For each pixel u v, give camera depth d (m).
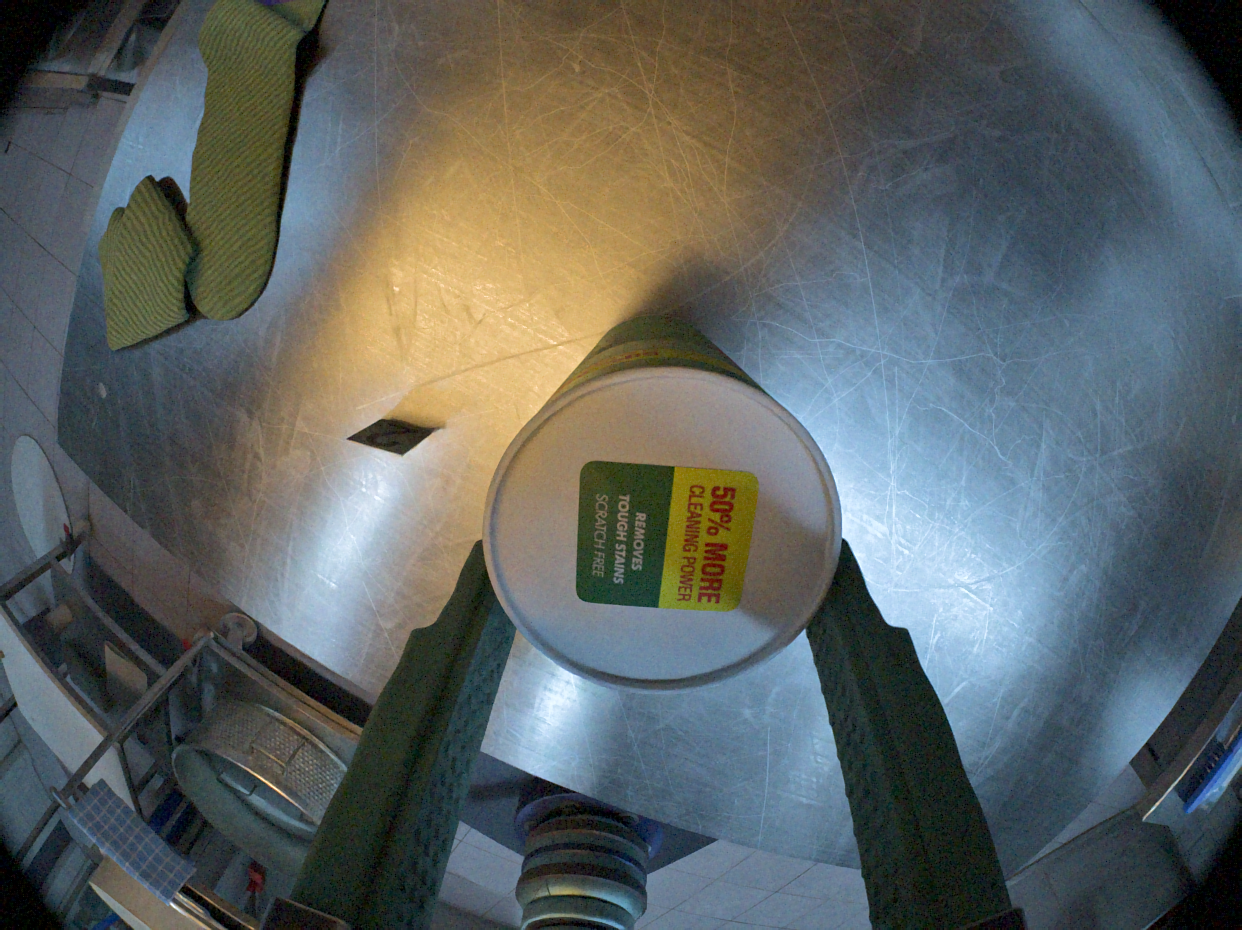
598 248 0.252
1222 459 0.253
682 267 0.253
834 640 0.099
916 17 0.196
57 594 1.210
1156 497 0.270
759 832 0.373
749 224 0.245
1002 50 0.193
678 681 0.114
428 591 0.315
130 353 0.278
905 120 0.219
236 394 0.284
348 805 0.065
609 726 0.340
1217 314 0.219
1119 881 1.288
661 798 0.362
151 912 0.565
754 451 0.098
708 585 0.106
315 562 0.315
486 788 0.613
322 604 0.325
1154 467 0.263
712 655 0.112
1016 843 0.395
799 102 0.222
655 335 0.151
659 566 0.105
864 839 0.068
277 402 0.284
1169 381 0.243
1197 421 0.248
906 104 0.216
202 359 0.278
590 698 0.333
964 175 0.225
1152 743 0.533
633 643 0.112
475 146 0.238
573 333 0.266
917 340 0.256
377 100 0.229
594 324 0.264
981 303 0.246
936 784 0.063
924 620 0.306
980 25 0.190
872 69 0.211
